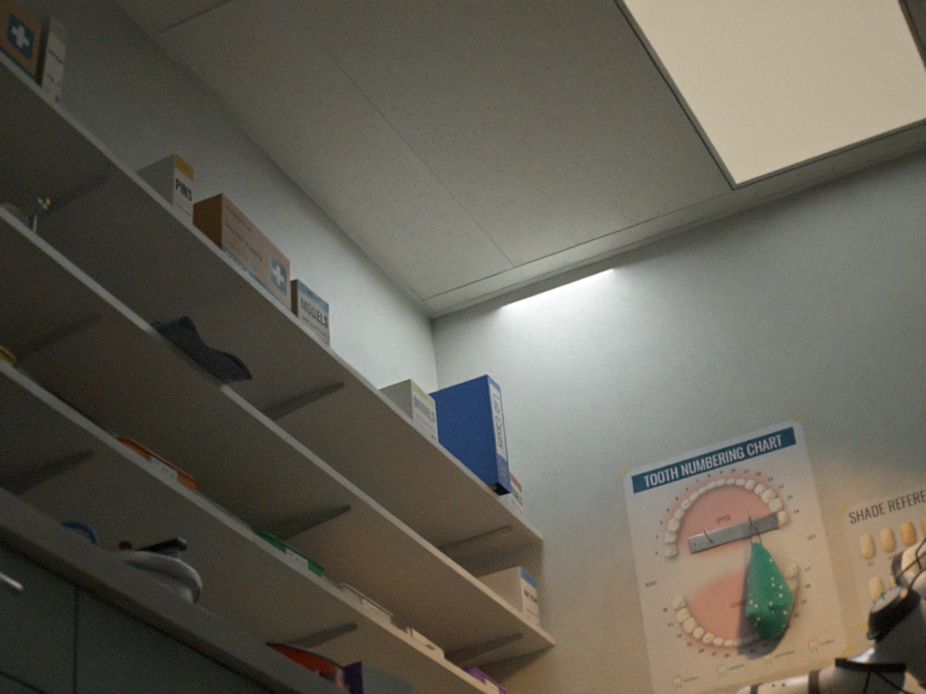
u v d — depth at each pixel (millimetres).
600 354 4129
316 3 3406
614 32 3553
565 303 4257
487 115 3757
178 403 2745
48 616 1562
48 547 1566
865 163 4005
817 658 3470
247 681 1864
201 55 3505
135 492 2483
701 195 4073
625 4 3478
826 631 3490
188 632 1752
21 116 2513
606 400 4054
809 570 3580
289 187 3861
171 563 1969
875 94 3791
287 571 2757
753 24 3562
